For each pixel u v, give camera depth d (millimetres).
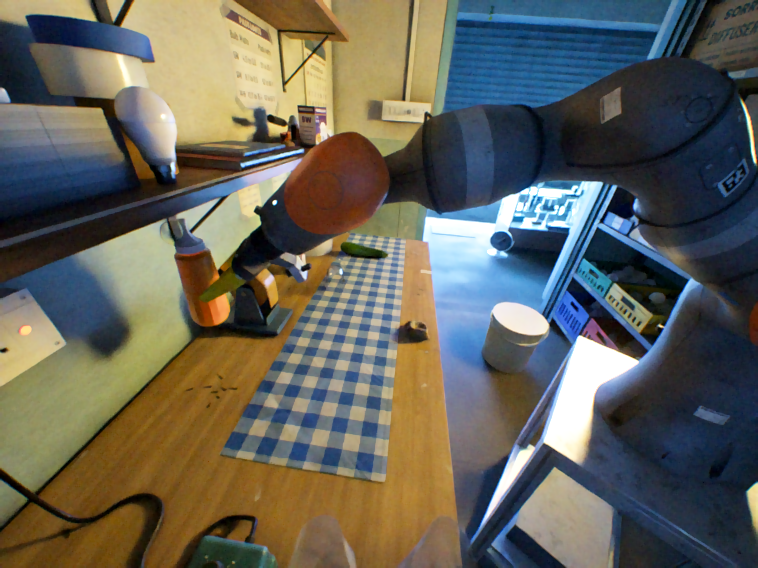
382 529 376
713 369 482
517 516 845
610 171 338
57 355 397
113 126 306
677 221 354
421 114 1515
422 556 355
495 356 1662
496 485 1135
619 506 509
